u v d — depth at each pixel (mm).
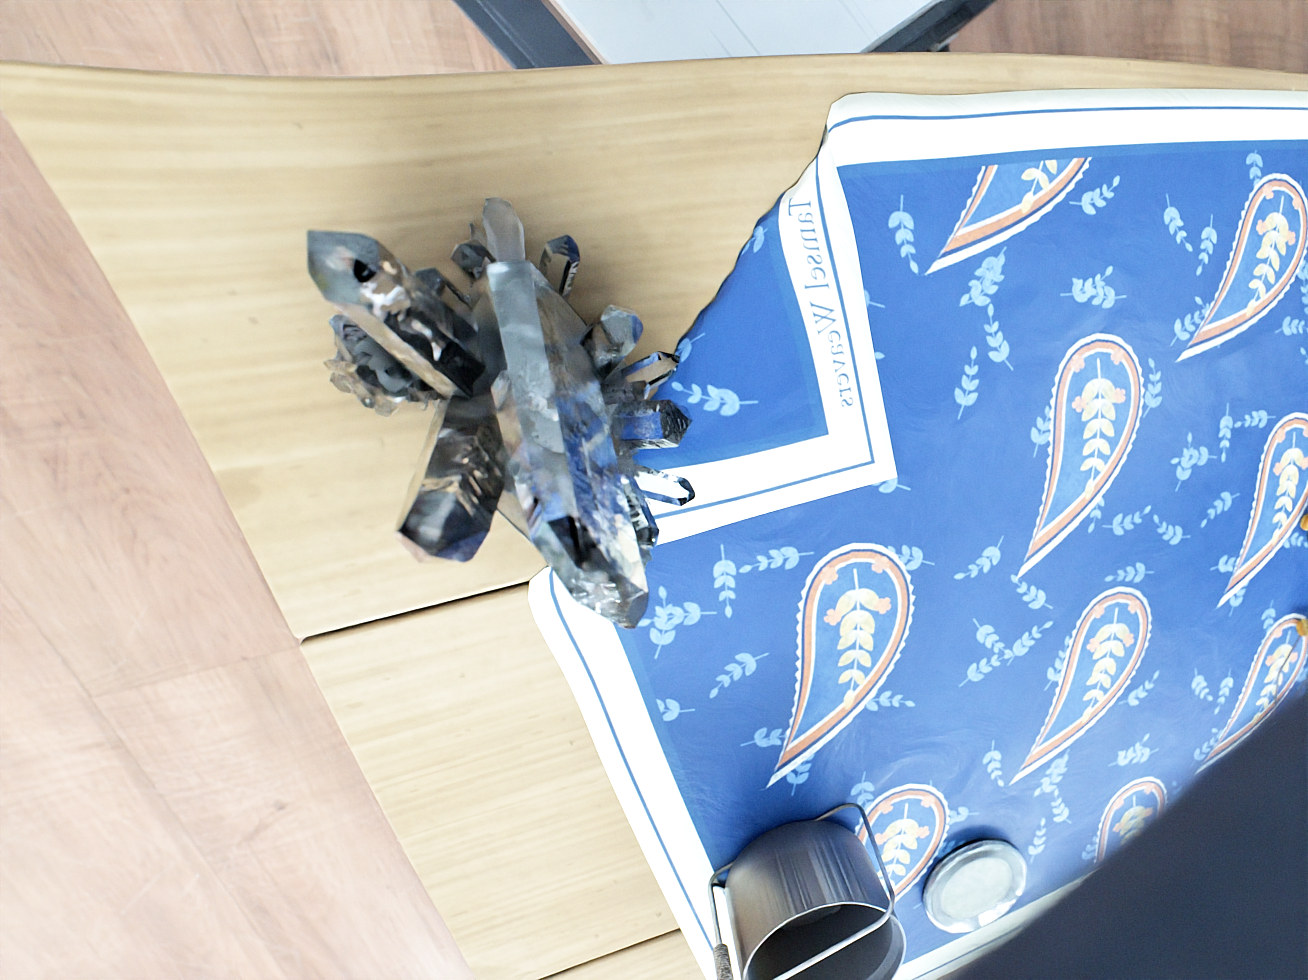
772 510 255
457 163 187
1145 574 340
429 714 219
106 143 157
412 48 709
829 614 275
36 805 733
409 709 216
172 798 781
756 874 263
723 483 245
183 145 162
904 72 236
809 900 246
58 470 674
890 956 272
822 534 266
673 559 244
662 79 205
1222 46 1162
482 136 188
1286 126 312
